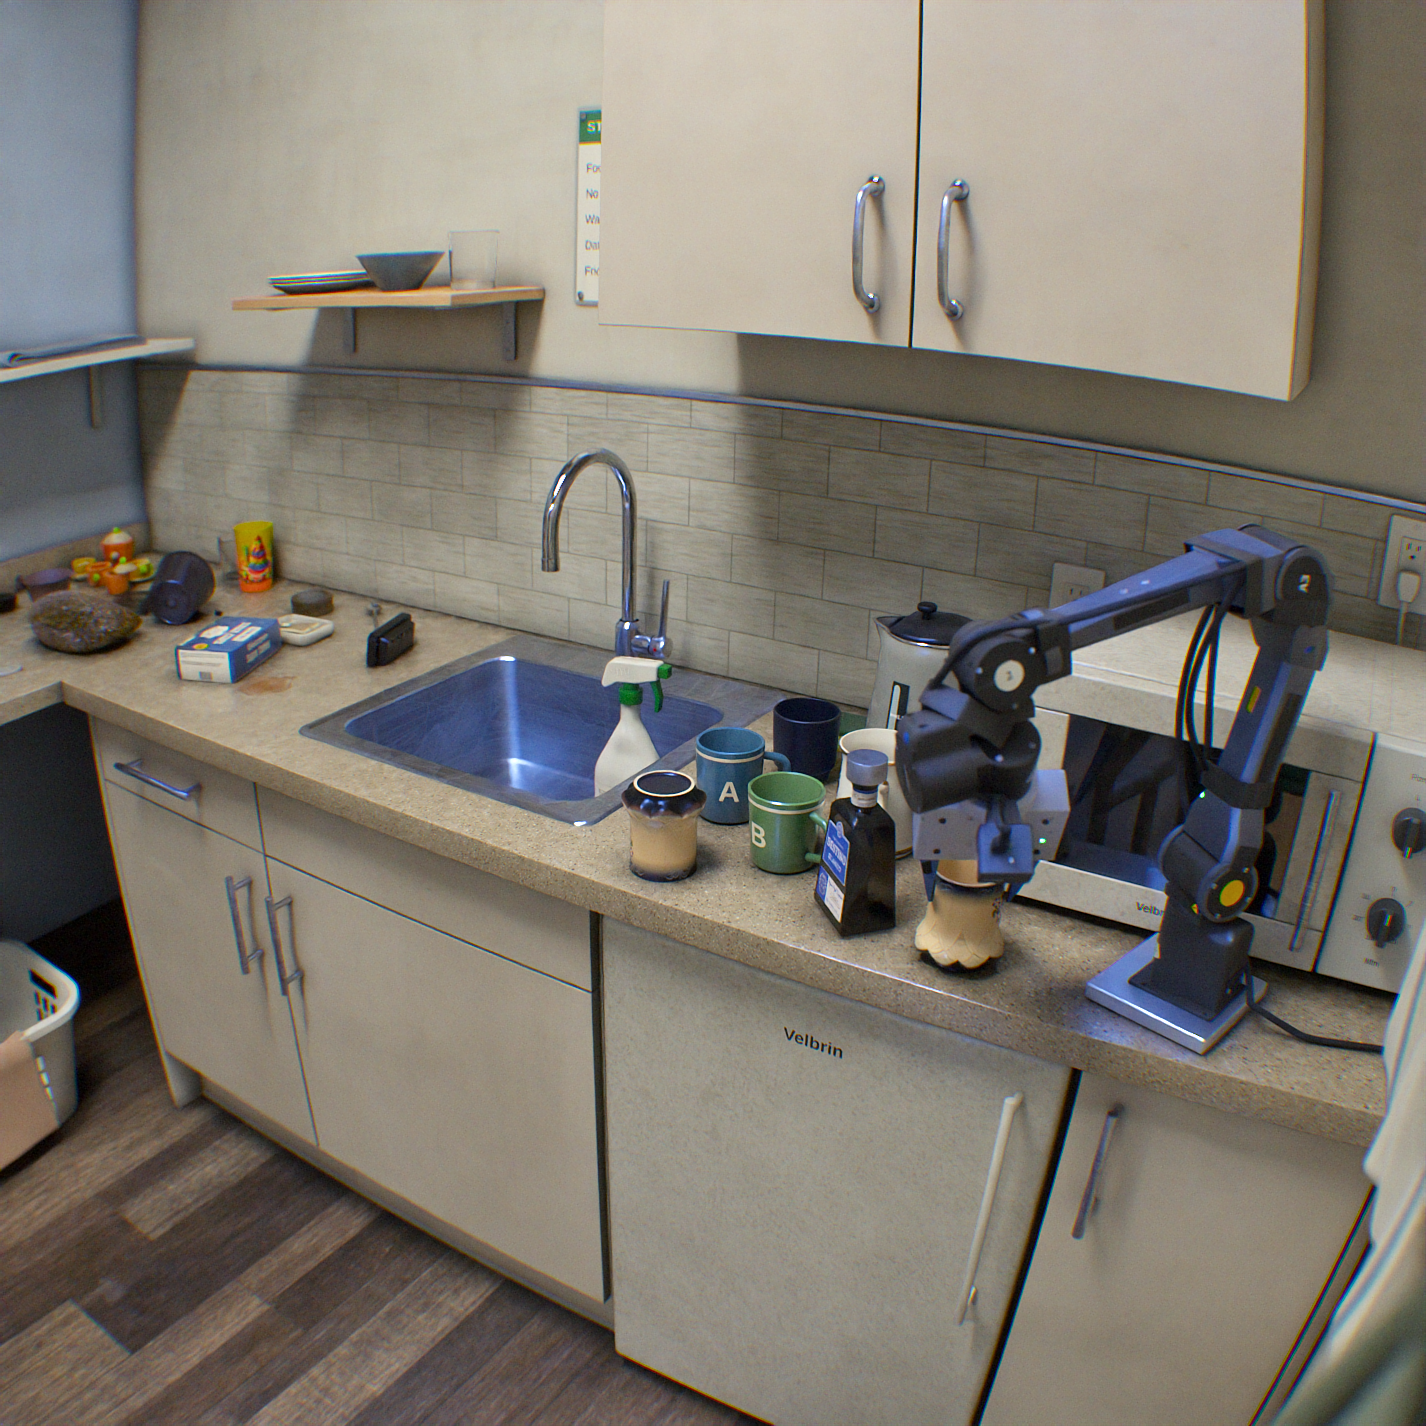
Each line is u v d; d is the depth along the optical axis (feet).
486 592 6.862
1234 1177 3.459
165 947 6.488
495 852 4.509
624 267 4.530
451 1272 6.109
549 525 5.373
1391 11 3.575
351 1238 6.281
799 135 3.989
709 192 4.242
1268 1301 3.512
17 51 6.324
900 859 4.468
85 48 6.773
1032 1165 3.847
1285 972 3.722
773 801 4.485
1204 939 3.404
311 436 7.238
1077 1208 3.812
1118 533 4.923
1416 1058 2.091
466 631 6.793
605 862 4.405
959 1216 4.079
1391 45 3.632
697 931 4.111
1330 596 3.026
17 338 7.092
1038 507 5.076
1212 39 3.152
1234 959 3.371
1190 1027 3.374
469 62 5.817
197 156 7.100
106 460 8.020
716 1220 4.743
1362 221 3.968
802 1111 4.299
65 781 8.288
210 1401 5.054
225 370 7.502
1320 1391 0.736
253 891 5.748
